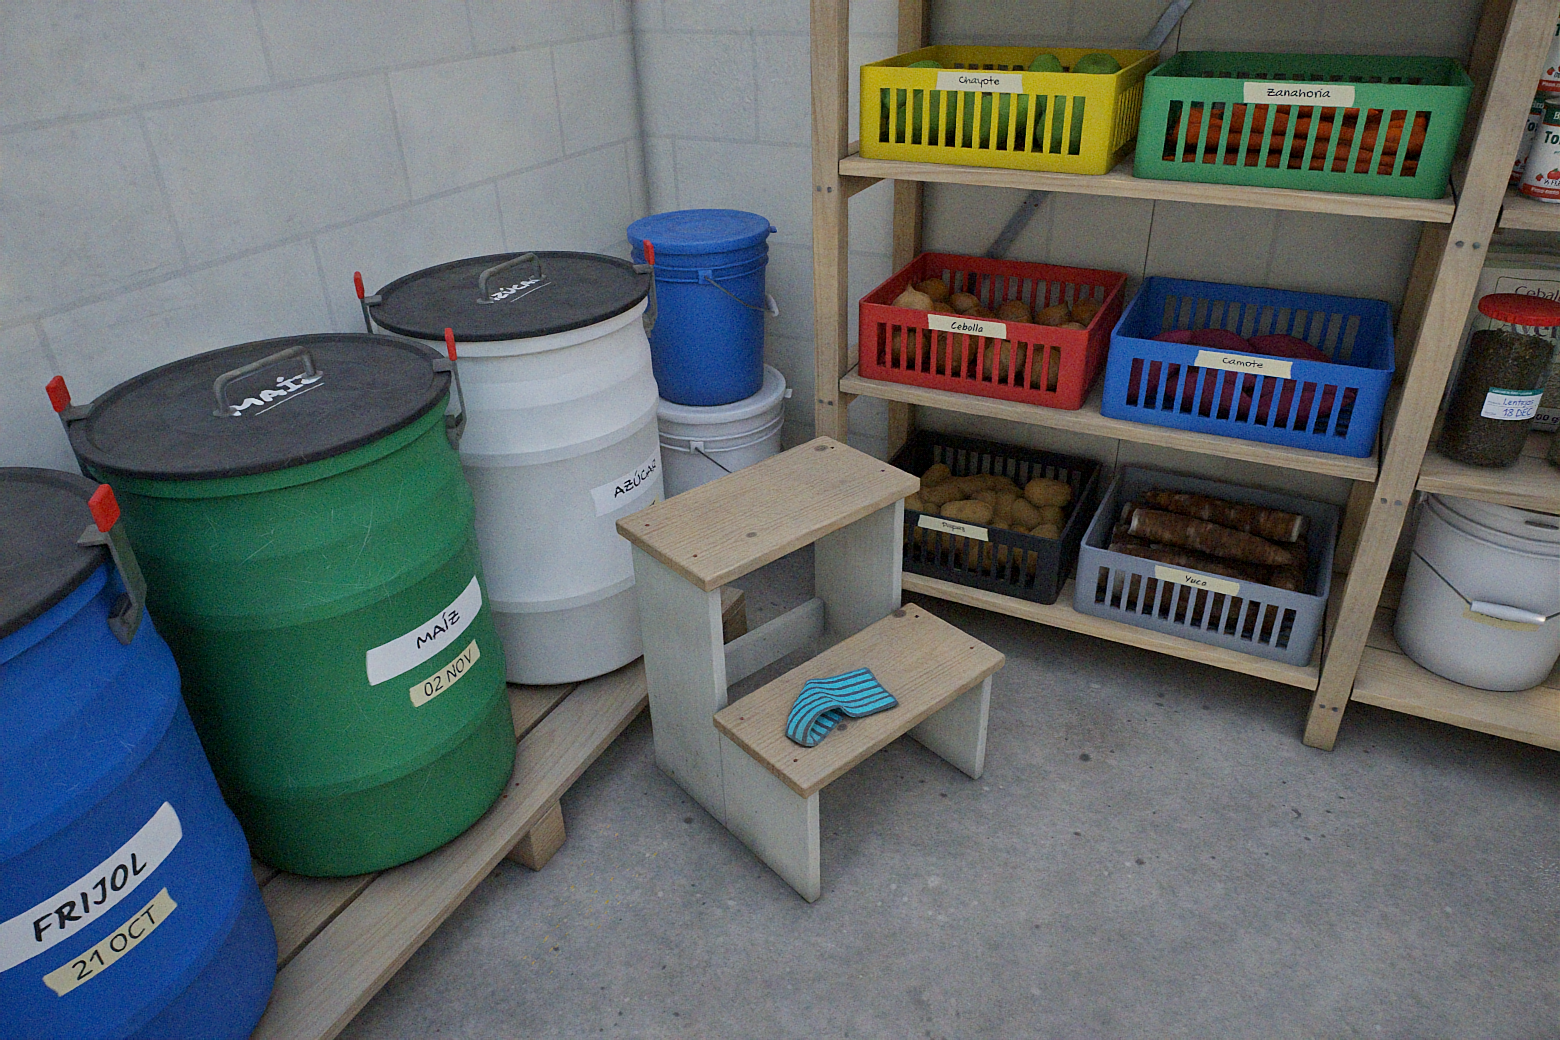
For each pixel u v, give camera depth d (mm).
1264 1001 1274
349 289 1581
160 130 1277
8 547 907
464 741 1331
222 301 1398
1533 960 1313
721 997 1297
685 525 1414
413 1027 1270
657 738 1619
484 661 1359
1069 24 1709
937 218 1962
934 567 1872
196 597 1109
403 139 1614
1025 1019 1261
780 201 2095
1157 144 1387
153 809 966
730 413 1959
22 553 900
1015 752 1669
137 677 947
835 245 1641
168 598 1122
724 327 1913
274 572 1096
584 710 1624
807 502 1463
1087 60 1572
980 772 1616
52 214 1186
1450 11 1478
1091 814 1549
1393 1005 1264
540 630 1598
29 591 846
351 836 1289
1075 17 1700
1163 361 1516
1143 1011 1266
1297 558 1718
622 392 1499
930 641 1544
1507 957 1318
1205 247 1771
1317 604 1577
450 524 1242
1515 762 1620
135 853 948
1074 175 1443
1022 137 1591
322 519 1099
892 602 1619
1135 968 1319
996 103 1458
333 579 1126
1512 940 1339
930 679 1466
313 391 1199
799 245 2121
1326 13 1545
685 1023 1267
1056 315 1809
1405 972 1303
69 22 1161
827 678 1468
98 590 891
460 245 1769
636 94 2121
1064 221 1858
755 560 1343
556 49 1882
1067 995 1288
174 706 1001
